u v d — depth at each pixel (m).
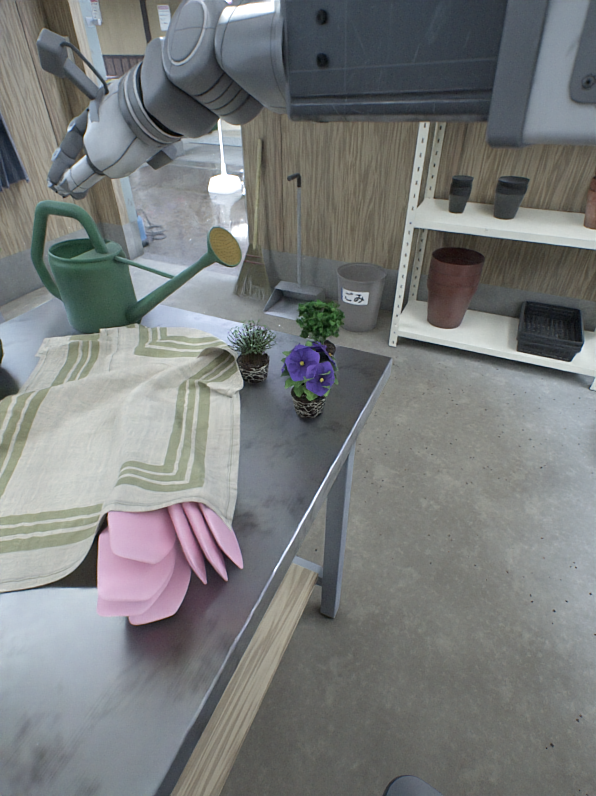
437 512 1.482
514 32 0.181
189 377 0.696
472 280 2.072
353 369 0.722
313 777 0.946
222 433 0.601
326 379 0.571
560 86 0.180
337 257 2.580
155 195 4.758
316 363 0.560
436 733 1.005
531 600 1.245
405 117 0.234
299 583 1.086
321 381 0.567
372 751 0.980
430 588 1.273
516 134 0.195
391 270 2.487
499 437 1.767
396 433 1.788
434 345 2.321
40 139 2.662
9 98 2.457
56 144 2.757
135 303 0.788
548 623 1.196
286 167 2.417
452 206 1.974
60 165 0.458
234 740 0.841
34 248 0.820
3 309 2.661
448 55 0.208
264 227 2.670
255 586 0.430
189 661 0.378
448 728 1.013
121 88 0.375
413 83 0.224
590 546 1.380
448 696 1.062
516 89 0.188
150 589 0.377
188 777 0.800
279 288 2.644
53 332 0.821
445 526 1.438
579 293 2.160
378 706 1.046
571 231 1.783
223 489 0.497
